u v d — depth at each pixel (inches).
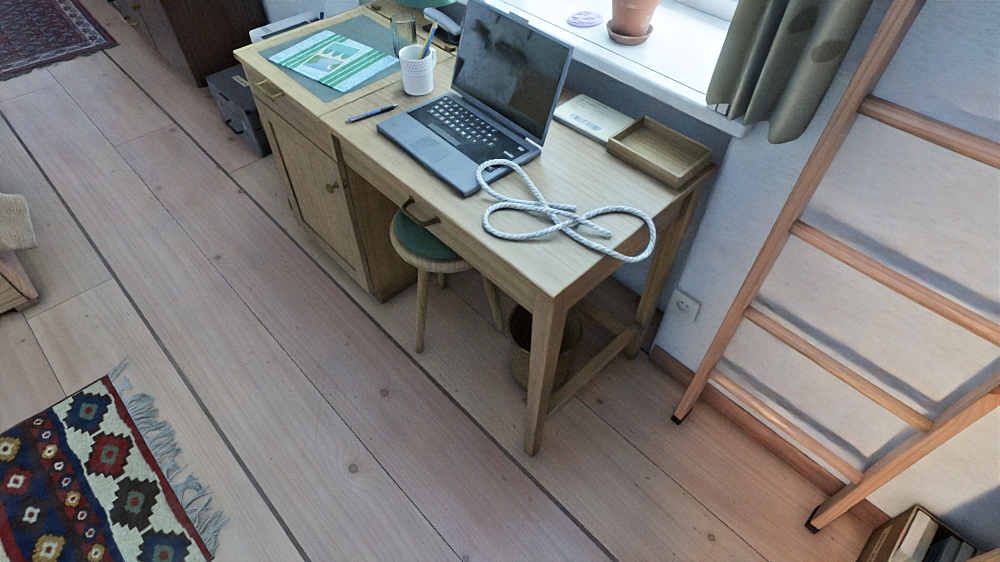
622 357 70.26
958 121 34.41
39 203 87.18
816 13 33.32
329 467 60.42
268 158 95.54
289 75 56.79
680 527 56.91
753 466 61.22
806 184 37.86
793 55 35.26
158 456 60.77
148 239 82.47
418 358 69.71
